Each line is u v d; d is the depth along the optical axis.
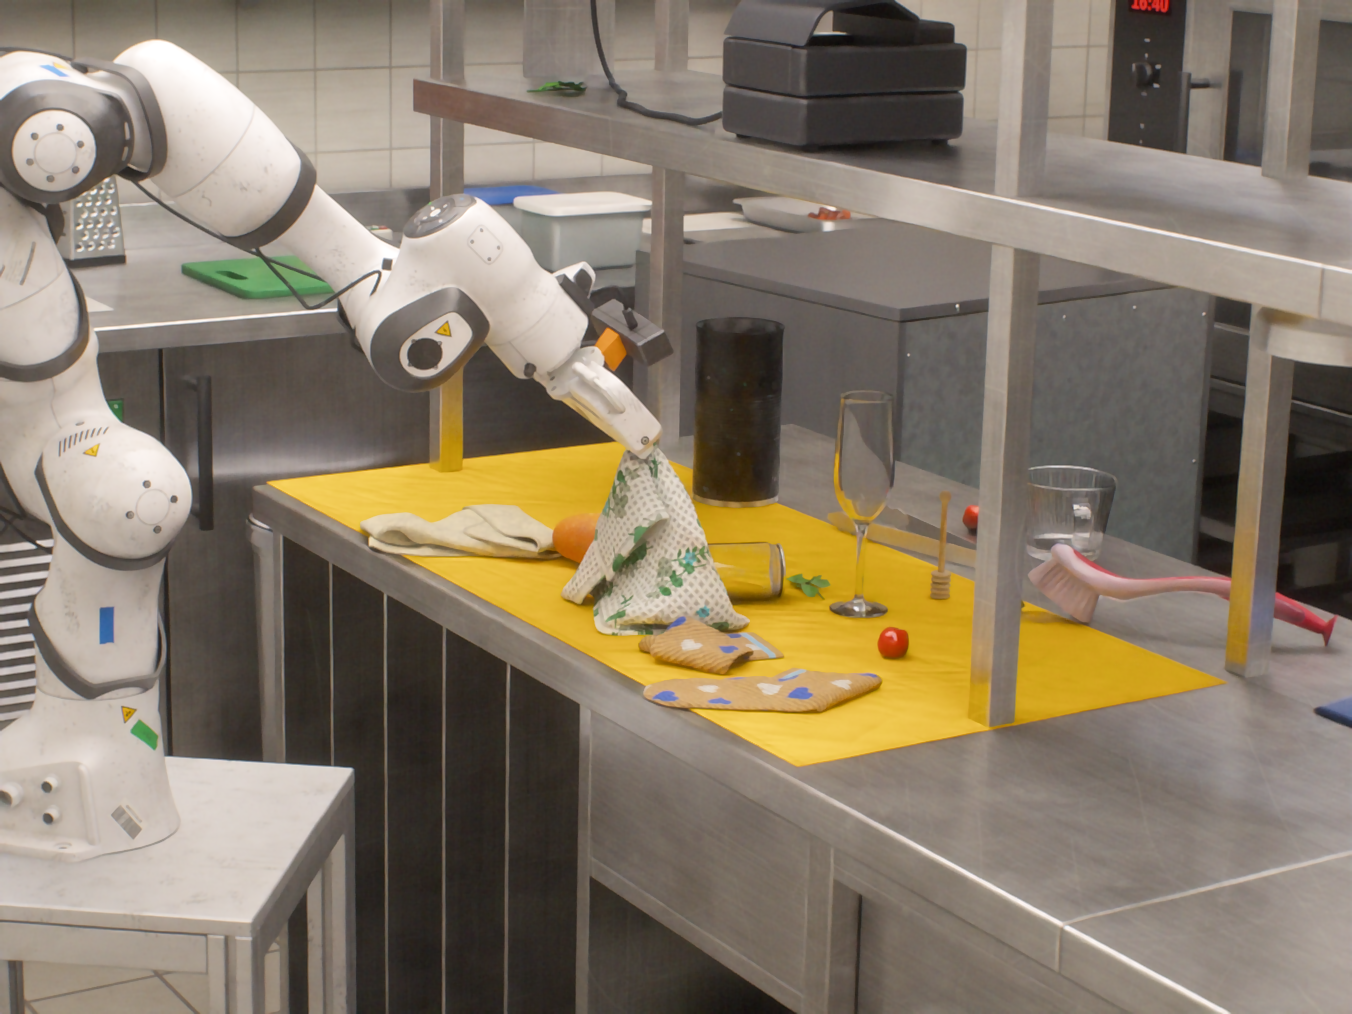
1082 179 2.350
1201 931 1.920
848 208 2.408
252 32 4.804
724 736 2.306
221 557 4.266
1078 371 3.984
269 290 4.309
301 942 3.259
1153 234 2.070
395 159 5.006
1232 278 2.001
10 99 2.220
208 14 4.754
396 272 2.457
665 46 3.235
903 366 3.755
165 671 4.258
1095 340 3.993
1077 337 3.967
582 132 2.795
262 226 2.383
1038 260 2.257
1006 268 2.251
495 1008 2.921
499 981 2.916
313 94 4.892
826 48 2.482
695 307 4.078
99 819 2.442
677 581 2.568
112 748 2.446
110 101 2.256
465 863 2.860
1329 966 1.865
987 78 5.686
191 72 2.313
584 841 2.577
